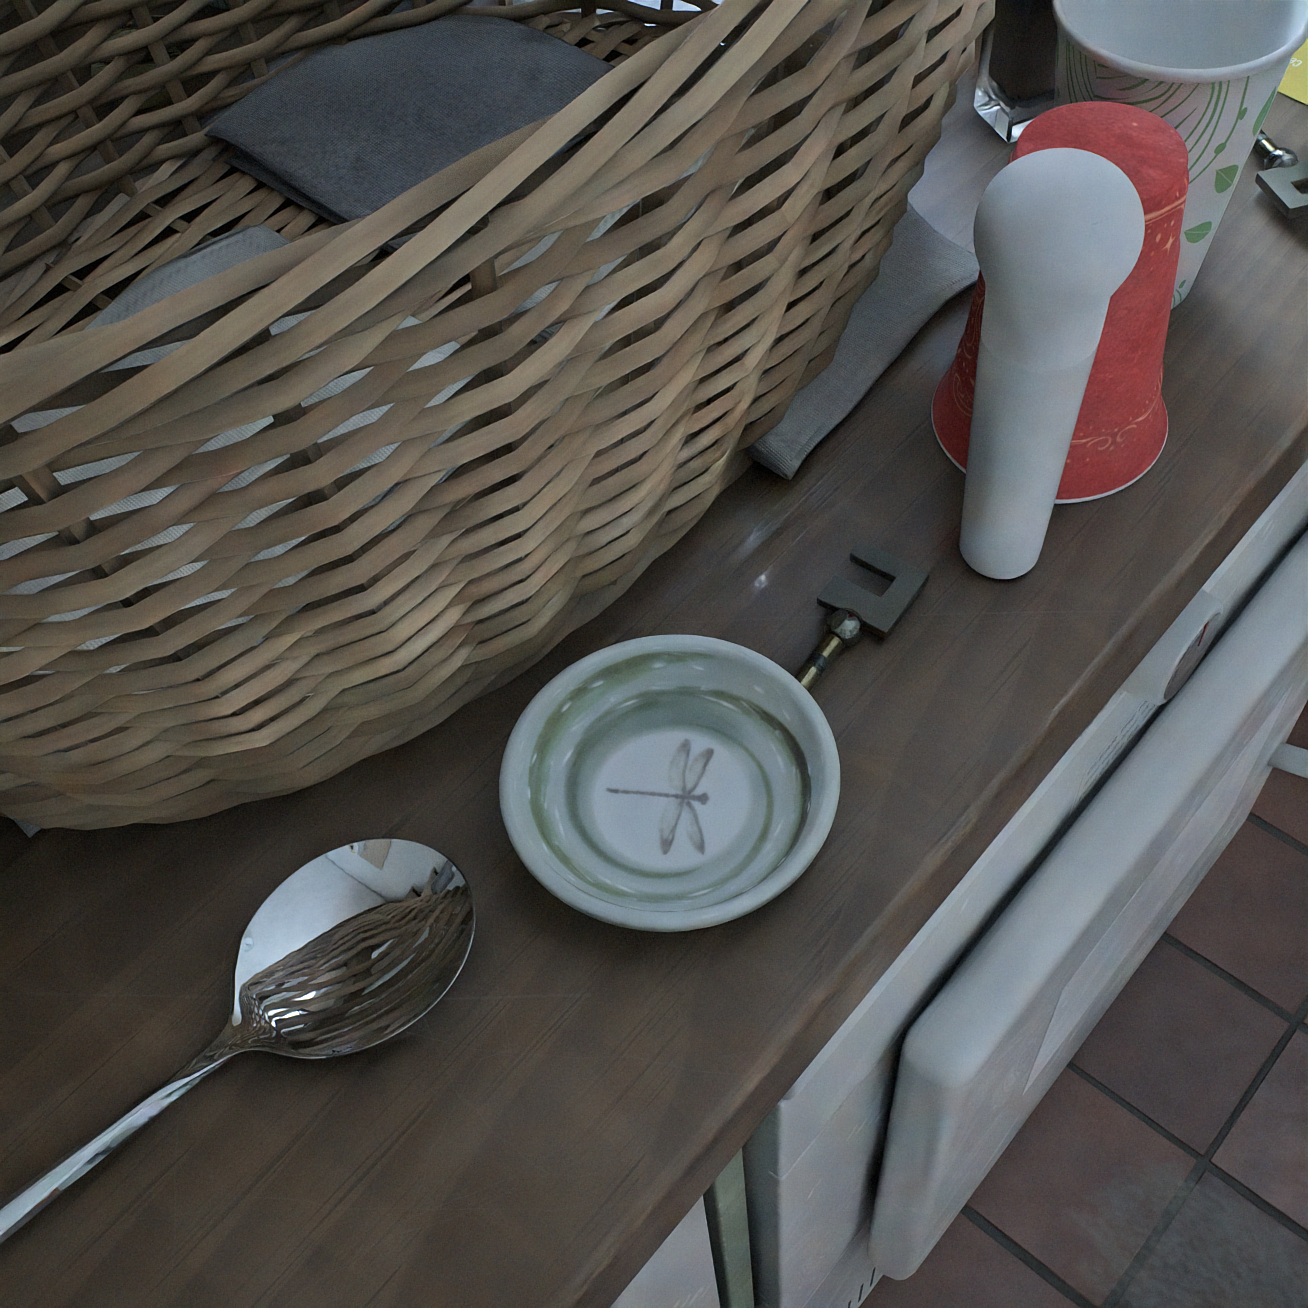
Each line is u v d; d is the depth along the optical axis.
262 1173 0.388
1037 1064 0.869
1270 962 1.359
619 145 0.278
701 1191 0.409
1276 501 0.705
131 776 0.399
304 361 0.274
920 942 0.599
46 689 0.331
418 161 0.602
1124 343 0.453
